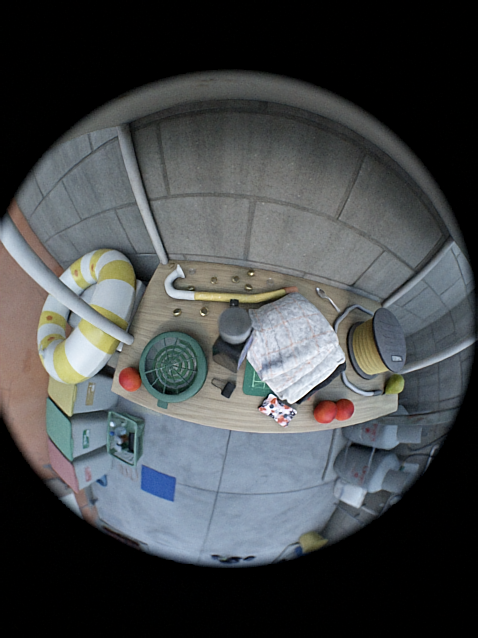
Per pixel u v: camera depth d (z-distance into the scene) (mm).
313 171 164
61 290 123
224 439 832
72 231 314
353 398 278
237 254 417
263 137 127
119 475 560
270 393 295
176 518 407
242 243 378
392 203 126
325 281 433
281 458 750
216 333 356
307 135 99
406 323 472
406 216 122
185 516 437
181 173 210
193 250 425
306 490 565
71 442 308
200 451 782
